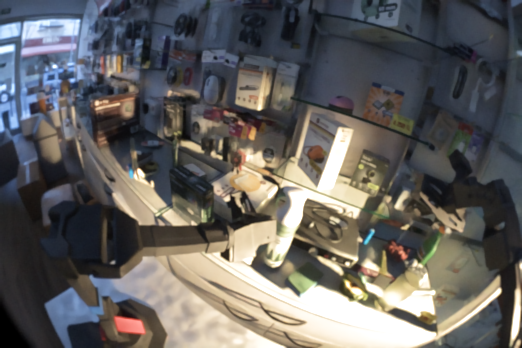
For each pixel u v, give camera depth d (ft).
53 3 3.543
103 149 2.445
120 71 3.445
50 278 1.332
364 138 1.974
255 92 1.928
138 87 3.526
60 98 4.909
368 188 1.809
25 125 4.396
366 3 1.270
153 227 0.661
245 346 0.961
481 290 1.211
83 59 5.658
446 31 1.225
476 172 1.393
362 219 2.209
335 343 1.153
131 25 2.669
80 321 0.460
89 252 0.341
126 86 3.370
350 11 1.648
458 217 0.724
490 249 0.302
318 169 1.760
